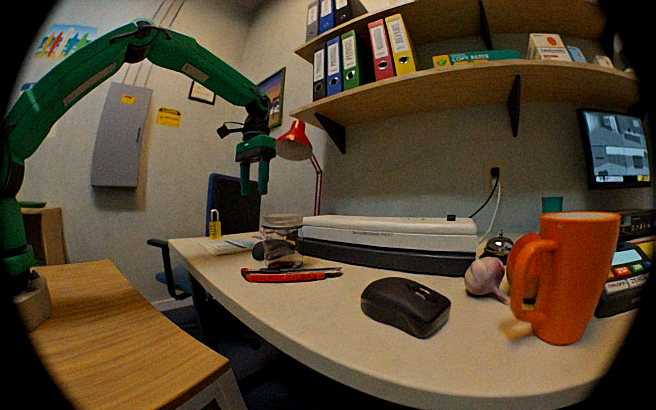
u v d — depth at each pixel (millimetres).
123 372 73
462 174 618
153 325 175
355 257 356
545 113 397
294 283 273
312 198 1028
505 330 104
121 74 785
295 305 207
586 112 215
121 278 270
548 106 383
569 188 349
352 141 897
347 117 800
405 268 300
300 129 688
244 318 193
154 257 1084
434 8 455
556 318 62
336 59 652
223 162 1611
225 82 355
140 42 178
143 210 1048
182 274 831
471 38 540
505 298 145
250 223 1029
